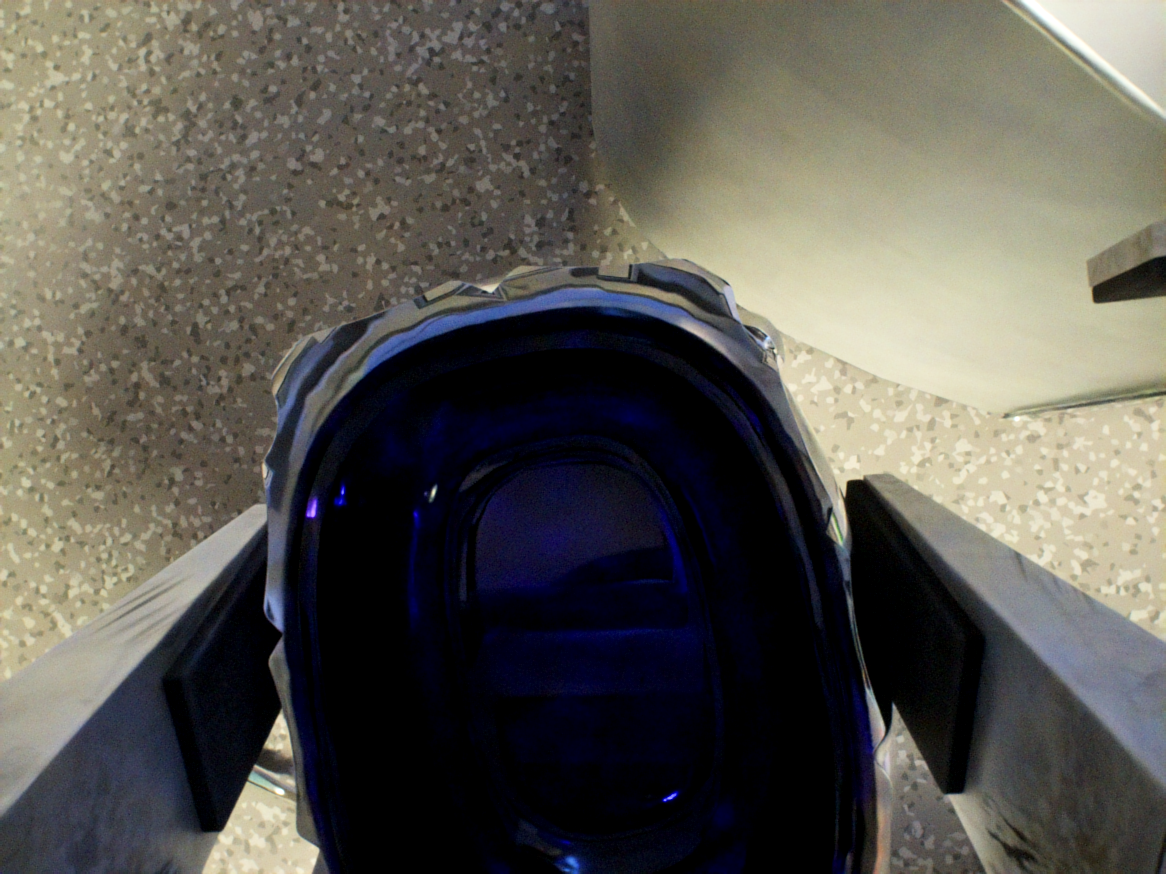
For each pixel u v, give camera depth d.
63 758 0.057
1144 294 0.091
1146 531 0.256
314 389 0.082
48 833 0.056
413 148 0.271
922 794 0.259
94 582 0.275
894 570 0.086
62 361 0.277
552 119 0.268
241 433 0.273
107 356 0.276
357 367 0.082
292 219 0.273
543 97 0.269
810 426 0.086
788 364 0.263
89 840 0.060
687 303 0.079
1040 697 0.063
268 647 0.089
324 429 0.083
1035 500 0.258
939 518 0.087
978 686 0.073
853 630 0.079
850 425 0.262
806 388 0.263
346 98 0.272
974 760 0.074
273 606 0.082
